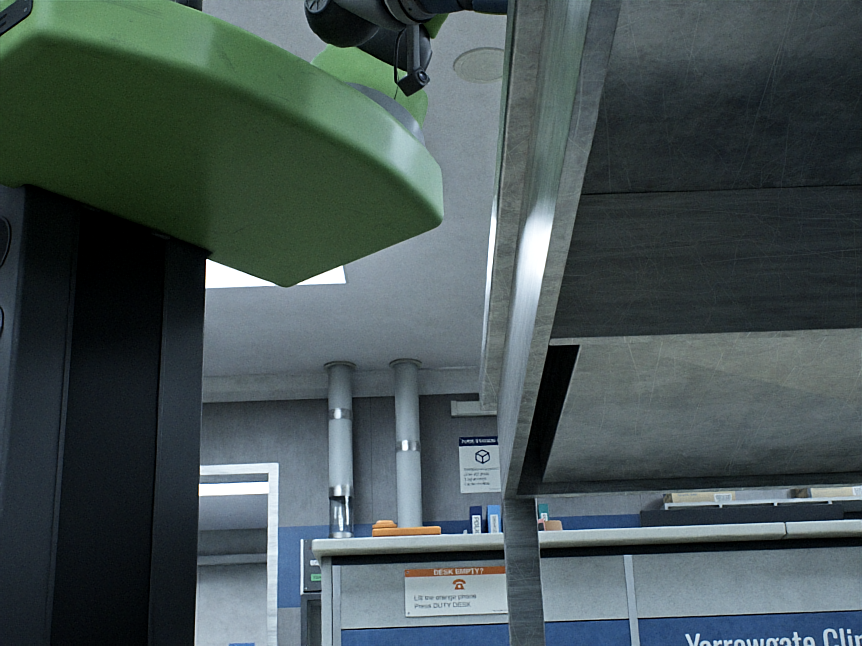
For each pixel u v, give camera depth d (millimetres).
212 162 1307
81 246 1373
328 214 1426
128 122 1229
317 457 6756
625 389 1222
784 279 1071
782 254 1080
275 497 6676
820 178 1089
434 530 3606
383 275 5659
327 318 6108
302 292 5805
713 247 1082
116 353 1370
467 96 4301
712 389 1231
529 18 859
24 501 1240
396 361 6669
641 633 3543
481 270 5646
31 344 1293
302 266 1554
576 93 701
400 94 1461
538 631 1506
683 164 1058
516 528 1551
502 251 1205
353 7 1203
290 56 1258
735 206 1096
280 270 1563
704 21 869
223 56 1193
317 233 1471
